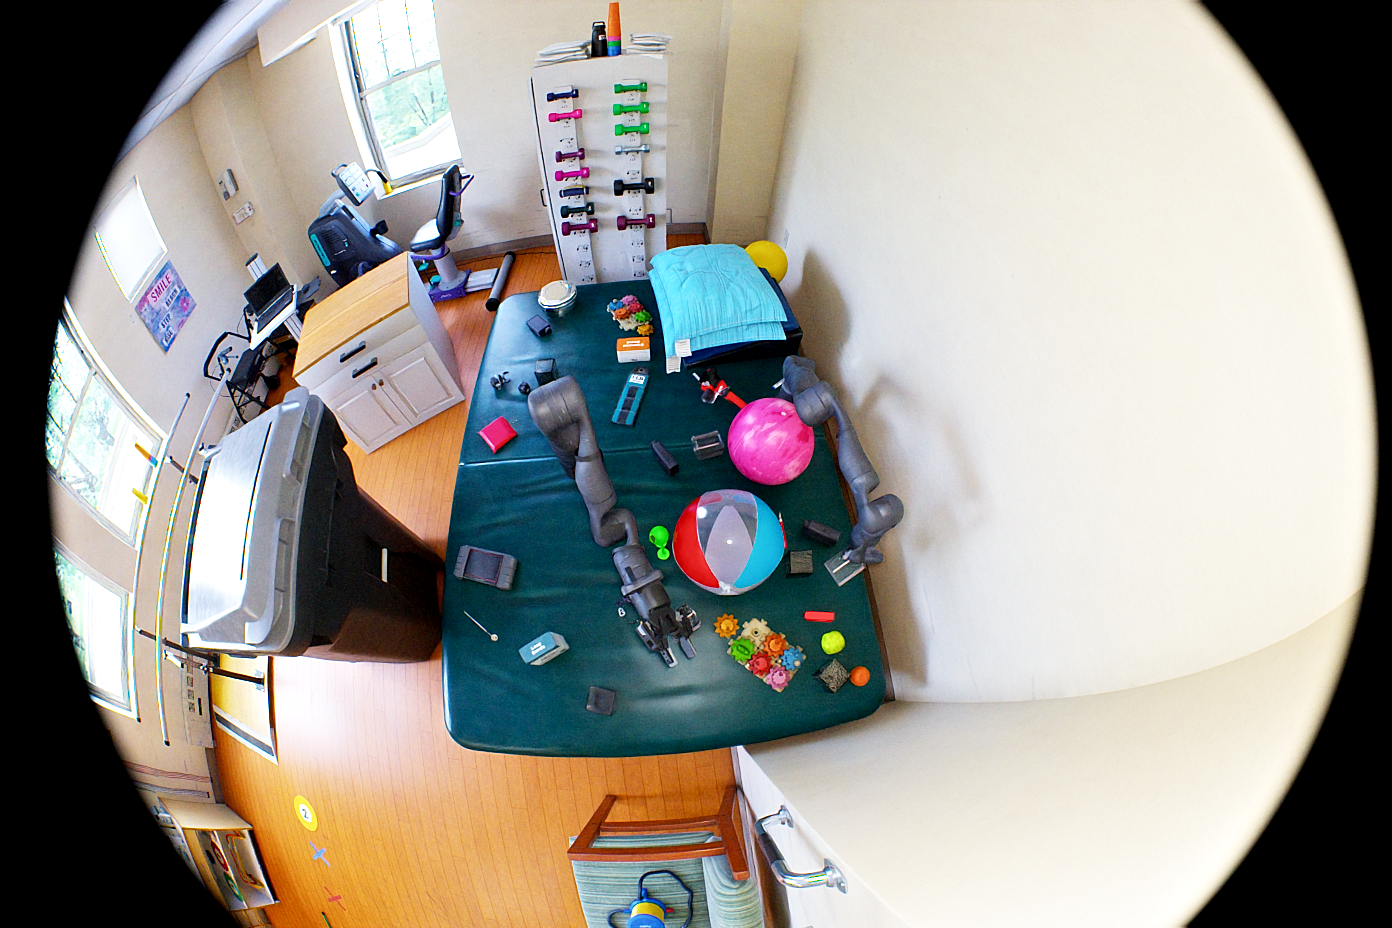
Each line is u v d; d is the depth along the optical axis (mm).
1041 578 769
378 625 1055
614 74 1260
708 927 710
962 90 699
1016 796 332
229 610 463
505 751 966
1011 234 746
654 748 1025
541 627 1176
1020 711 693
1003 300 835
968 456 1062
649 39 1159
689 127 2324
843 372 1878
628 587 782
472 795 1179
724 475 1491
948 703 1086
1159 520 441
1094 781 247
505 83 1732
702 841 902
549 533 1335
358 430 1795
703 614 1241
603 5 1401
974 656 1002
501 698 1043
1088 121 386
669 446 1536
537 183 2500
